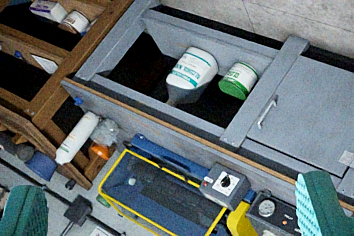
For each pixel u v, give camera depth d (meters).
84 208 3.126
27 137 2.850
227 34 2.681
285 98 2.361
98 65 2.820
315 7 2.269
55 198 3.286
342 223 0.205
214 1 2.679
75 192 3.262
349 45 2.341
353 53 2.370
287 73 2.421
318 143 2.207
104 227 3.052
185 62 2.797
